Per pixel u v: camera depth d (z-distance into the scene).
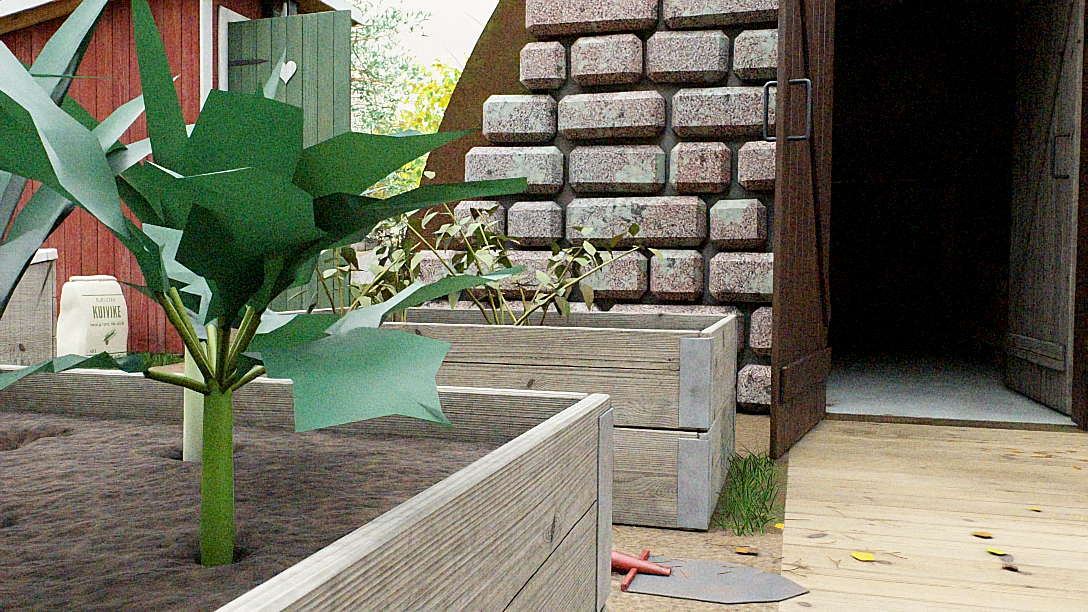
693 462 1.868
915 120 7.101
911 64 7.095
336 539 0.575
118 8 5.357
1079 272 3.314
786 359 2.659
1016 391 4.215
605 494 0.864
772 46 3.370
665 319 2.658
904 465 2.547
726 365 2.288
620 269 3.554
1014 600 1.498
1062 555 1.741
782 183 2.542
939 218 7.077
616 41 3.526
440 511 0.470
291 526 0.599
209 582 0.494
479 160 3.696
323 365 0.450
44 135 0.461
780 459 2.617
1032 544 1.813
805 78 2.816
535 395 0.892
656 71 3.502
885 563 1.681
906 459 2.632
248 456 0.820
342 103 5.148
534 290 3.638
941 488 2.279
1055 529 1.919
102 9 0.707
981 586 1.563
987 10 5.873
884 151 7.170
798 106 2.724
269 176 0.395
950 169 6.676
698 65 3.457
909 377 4.745
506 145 3.824
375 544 0.401
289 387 0.966
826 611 1.439
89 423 0.999
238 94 0.456
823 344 3.274
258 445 0.872
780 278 2.552
